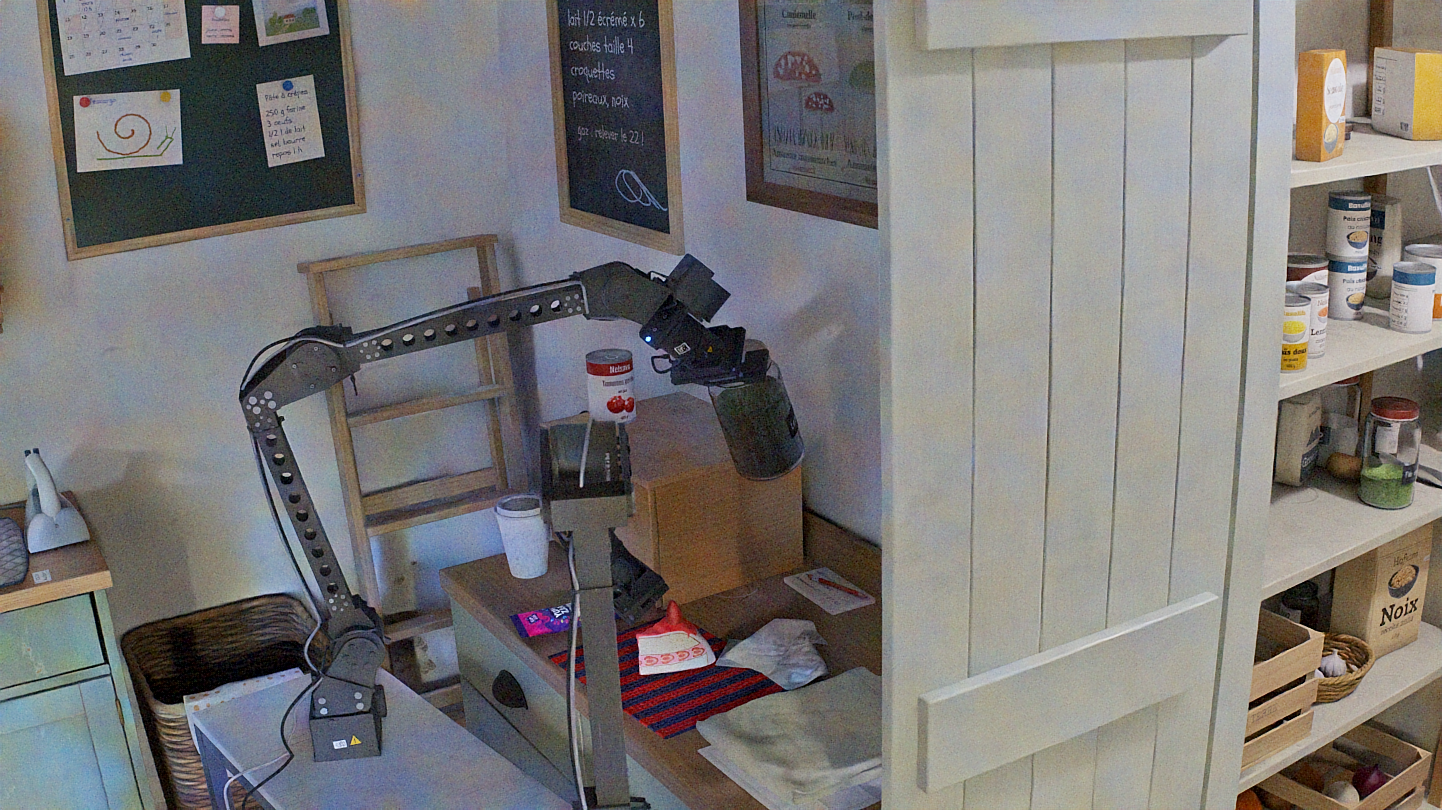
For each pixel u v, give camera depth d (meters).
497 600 2.219
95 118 2.636
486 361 3.143
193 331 2.850
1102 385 1.446
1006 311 1.359
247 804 2.684
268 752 1.902
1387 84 2.341
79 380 2.745
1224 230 1.482
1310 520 2.407
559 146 2.853
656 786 1.802
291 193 2.885
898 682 1.408
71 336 2.717
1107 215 1.394
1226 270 1.498
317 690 1.848
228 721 1.985
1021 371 1.387
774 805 1.646
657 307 1.838
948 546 1.396
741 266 2.397
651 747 1.786
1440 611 2.756
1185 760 1.675
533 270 3.115
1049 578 1.476
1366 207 2.349
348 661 1.846
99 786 2.470
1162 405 1.497
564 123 2.835
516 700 2.144
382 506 3.056
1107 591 1.530
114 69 2.633
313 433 3.041
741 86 2.290
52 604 2.350
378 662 1.860
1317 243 2.634
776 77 2.190
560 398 3.123
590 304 1.832
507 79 3.044
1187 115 1.417
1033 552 1.455
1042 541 1.458
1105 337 1.432
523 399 3.292
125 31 2.626
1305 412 2.516
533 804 1.772
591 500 1.321
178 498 2.911
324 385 1.741
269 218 2.871
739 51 2.274
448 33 2.990
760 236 2.330
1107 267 1.410
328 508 3.098
